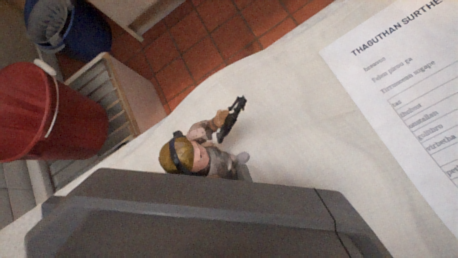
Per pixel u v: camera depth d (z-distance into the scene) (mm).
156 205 89
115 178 102
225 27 1277
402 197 179
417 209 175
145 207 88
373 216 182
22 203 1017
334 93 204
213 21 1305
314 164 200
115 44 1494
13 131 931
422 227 173
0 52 1323
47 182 1069
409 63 190
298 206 97
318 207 98
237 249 77
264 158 213
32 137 977
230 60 1239
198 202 92
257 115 221
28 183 1077
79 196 88
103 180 99
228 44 1257
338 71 205
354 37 205
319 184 197
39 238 90
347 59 204
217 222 88
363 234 90
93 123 937
